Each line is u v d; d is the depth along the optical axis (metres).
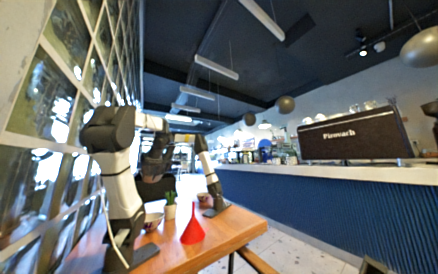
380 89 2.477
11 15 0.170
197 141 0.765
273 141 4.292
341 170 1.169
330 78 2.979
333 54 2.254
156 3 1.664
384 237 0.942
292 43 2.020
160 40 2.197
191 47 2.367
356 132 1.116
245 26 2.021
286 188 1.647
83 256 0.368
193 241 0.415
